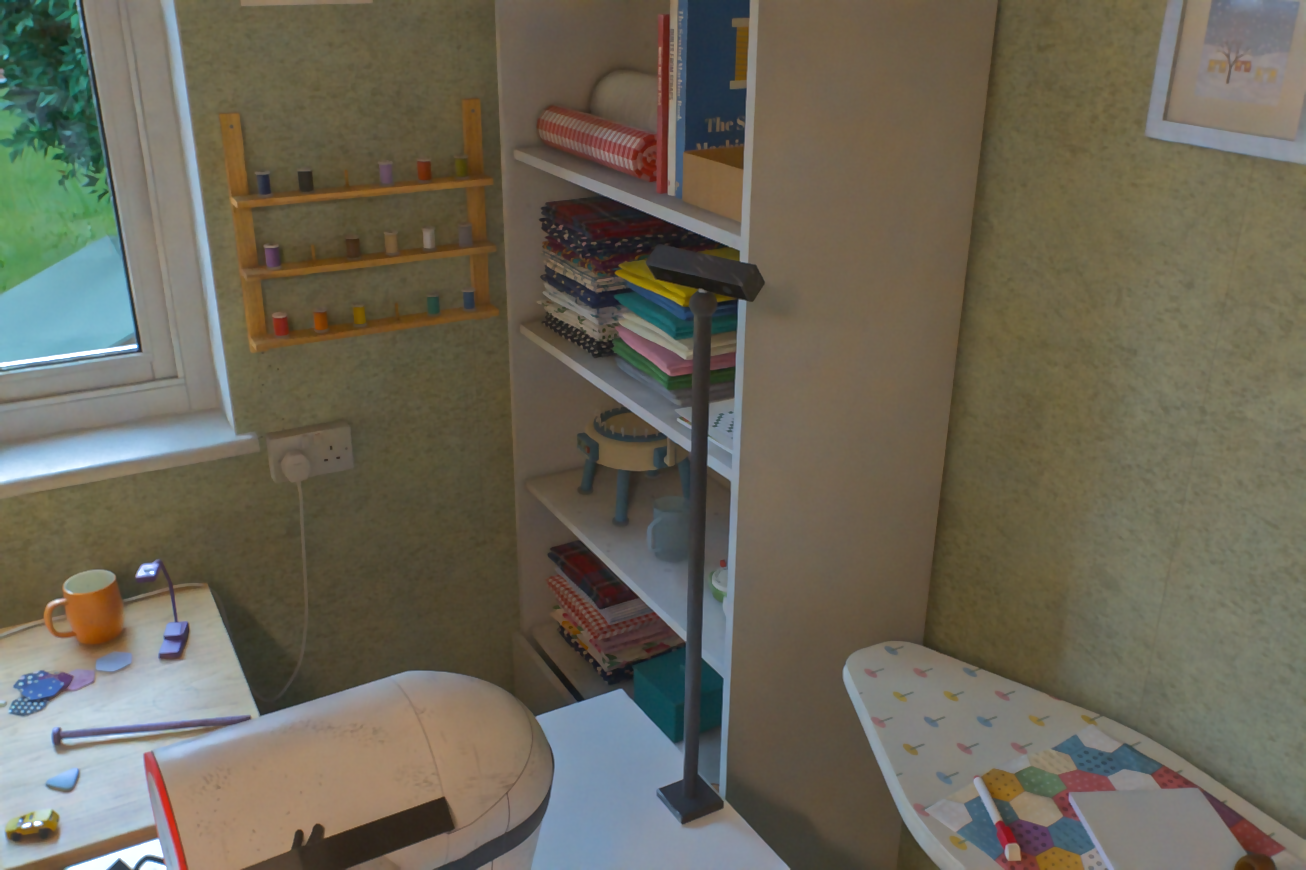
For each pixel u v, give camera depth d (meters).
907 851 2.047
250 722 0.675
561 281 2.099
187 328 2.140
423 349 2.210
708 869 1.327
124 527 2.062
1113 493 1.499
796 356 1.540
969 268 1.652
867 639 1.803
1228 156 1.274
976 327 1.661
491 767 0.689
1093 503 1.532
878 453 1.674
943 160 1.541
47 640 1.870
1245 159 1.257
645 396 1.863
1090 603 1.568
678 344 1.784
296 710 0.683
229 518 2.147
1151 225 1.376
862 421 1.637
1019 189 1.544
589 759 1.503
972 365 1.683
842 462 1.647
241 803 0.624
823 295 1.526
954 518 1.778
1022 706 1.489
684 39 1.604
